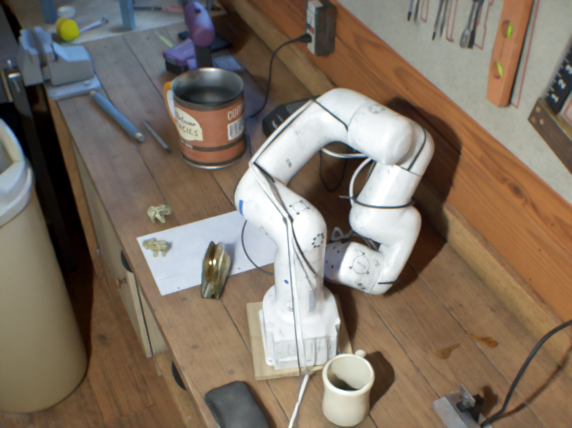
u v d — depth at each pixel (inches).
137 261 56.20
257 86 74.10
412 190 47.80
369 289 50.62
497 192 51.58
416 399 47.82
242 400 45.36
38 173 92.70
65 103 71.34
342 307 53.32
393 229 48.33
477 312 53.25
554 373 49.51
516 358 50.35
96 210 82.22
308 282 45.17
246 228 58.99
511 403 47.74
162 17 87.68
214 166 64.24
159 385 92.31
